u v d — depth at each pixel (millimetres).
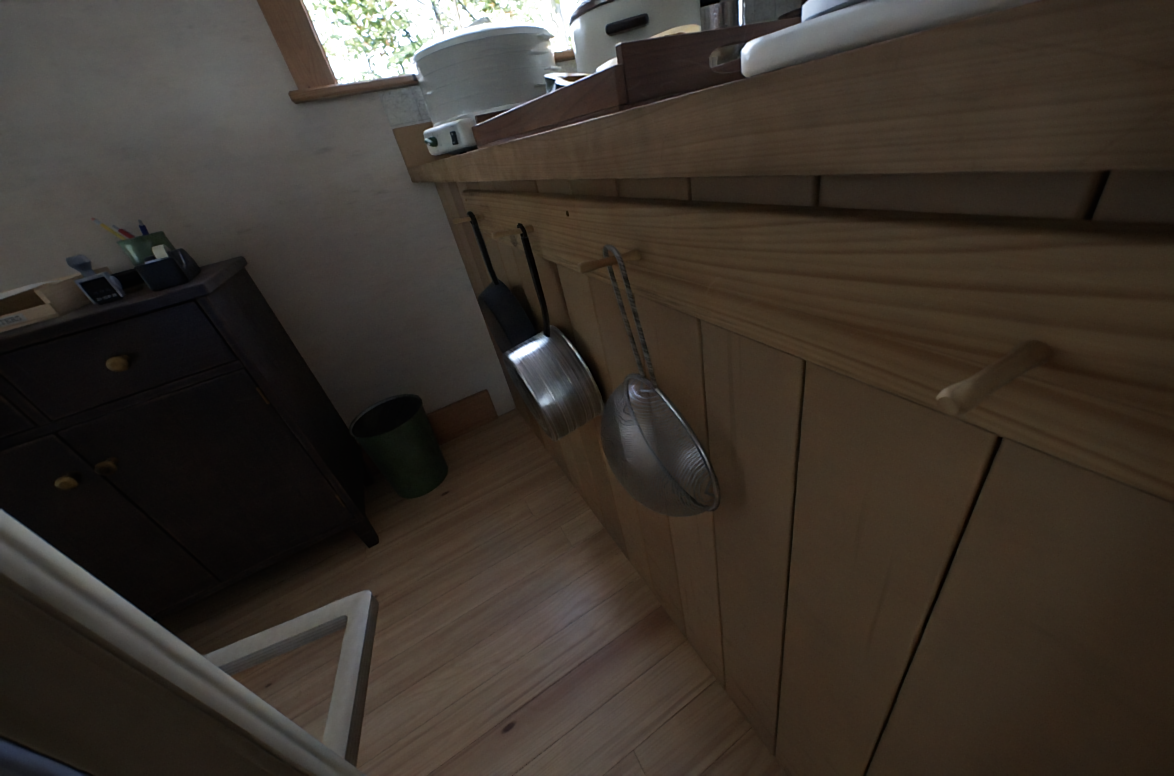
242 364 863
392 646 929
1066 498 182
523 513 1188
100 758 166
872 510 280
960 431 210
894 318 196
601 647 842
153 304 754
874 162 142
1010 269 153
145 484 858
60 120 870
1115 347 137
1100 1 91
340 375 1312
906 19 177
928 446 228
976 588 237
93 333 739
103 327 742
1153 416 136
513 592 984
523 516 1179
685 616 765
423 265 1310
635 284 396
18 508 778
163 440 845
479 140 678
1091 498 175
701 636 729
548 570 1016
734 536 470
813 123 154
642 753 690
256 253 1103
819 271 221
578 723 742
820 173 159
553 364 622
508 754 723
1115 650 189
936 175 177
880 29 185
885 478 261
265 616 1062
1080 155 102
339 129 1090
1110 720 203
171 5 884
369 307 1280
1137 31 88
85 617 166
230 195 1037
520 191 626
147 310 754
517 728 753
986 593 233
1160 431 136
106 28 855
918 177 183
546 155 362
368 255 1228
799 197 235
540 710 770
